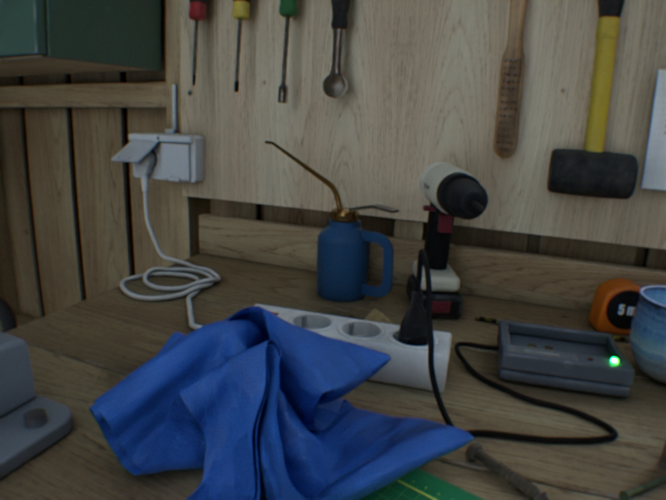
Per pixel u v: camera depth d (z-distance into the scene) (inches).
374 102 28.48
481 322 24.63
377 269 30.27
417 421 13.81
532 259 26.87
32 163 44.11
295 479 12.00
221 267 31.83
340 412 16.29
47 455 13.39
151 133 33.30
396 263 29.75
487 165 27.01
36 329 21.40
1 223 46.47
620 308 23.02
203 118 32.75
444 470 13.79
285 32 27.80
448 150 27.59
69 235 44.23
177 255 36.63
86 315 23.28
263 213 37.40
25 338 20.46
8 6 24.51
